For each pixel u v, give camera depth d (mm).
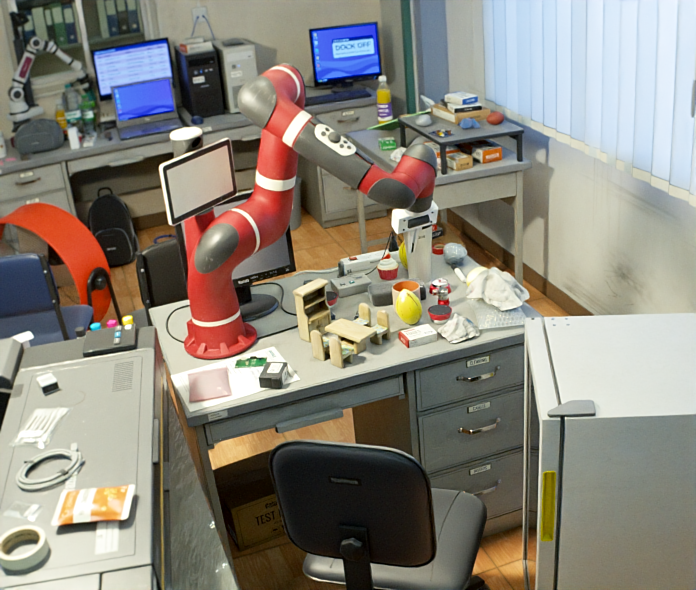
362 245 4675
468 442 2644
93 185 5191
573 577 2173
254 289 2850
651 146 3183
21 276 2999
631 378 2061
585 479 2019
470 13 4373
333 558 2208
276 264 2682
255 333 2554
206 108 4853
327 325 2559
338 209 5283
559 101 3668
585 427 1946
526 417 2460
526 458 2531
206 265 2320
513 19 3847
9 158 4547
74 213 4683
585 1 3306
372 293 2687
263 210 2384
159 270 2987
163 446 1920
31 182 4488
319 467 1826
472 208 4970
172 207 2228
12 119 4670
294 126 2073
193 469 2029
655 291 3520
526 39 3790
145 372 2005
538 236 4331
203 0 5055
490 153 3829
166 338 2596
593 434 1955
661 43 2940
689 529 2088
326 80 5147
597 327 2282
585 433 1955
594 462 1994
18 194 4513
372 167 2100
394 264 2838
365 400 2435
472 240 5061
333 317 2627
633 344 2197
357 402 2428
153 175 5309
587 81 3428
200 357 2467
